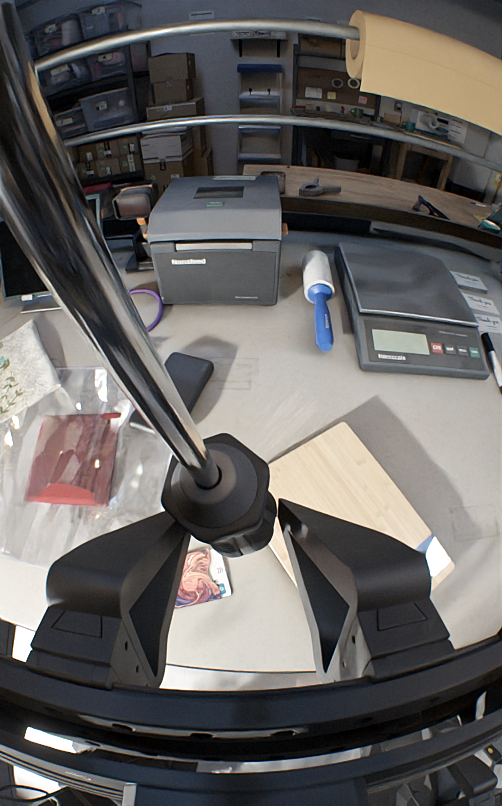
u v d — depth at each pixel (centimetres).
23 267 54.1
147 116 193.8
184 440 5.1
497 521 34.3
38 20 109.1
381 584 6.3
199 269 49.4
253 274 49.9
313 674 39.3
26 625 28.7
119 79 155.2
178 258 47.7
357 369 48.0
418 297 50.3
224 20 22.8
